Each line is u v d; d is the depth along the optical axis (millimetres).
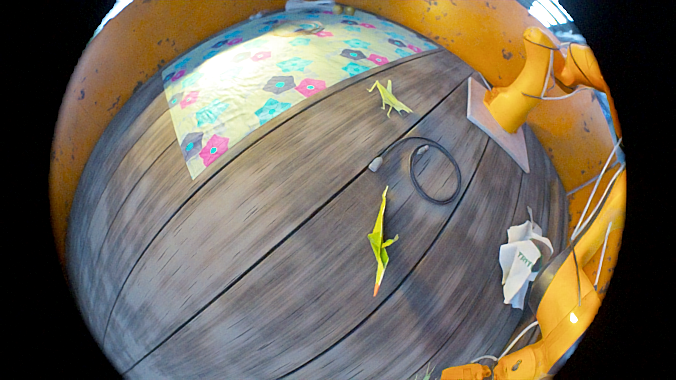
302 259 255
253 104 352
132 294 160
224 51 453
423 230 285
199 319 191
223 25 544
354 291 243
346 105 368
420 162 333
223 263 237
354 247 268
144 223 232
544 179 393
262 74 395
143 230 226
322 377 179
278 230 267
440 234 287
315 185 298
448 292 247
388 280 252
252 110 345
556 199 318
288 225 271
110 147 278
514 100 318
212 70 405
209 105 348
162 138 307
